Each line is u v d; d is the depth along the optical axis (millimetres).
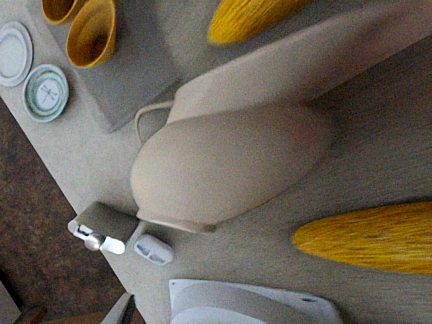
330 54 252
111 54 360
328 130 250
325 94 307
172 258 368
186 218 280
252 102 256
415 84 299
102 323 142
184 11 327
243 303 356
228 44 317
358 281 348
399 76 299
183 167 257
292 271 360
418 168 311
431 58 295
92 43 359
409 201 318
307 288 363
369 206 324
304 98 264
